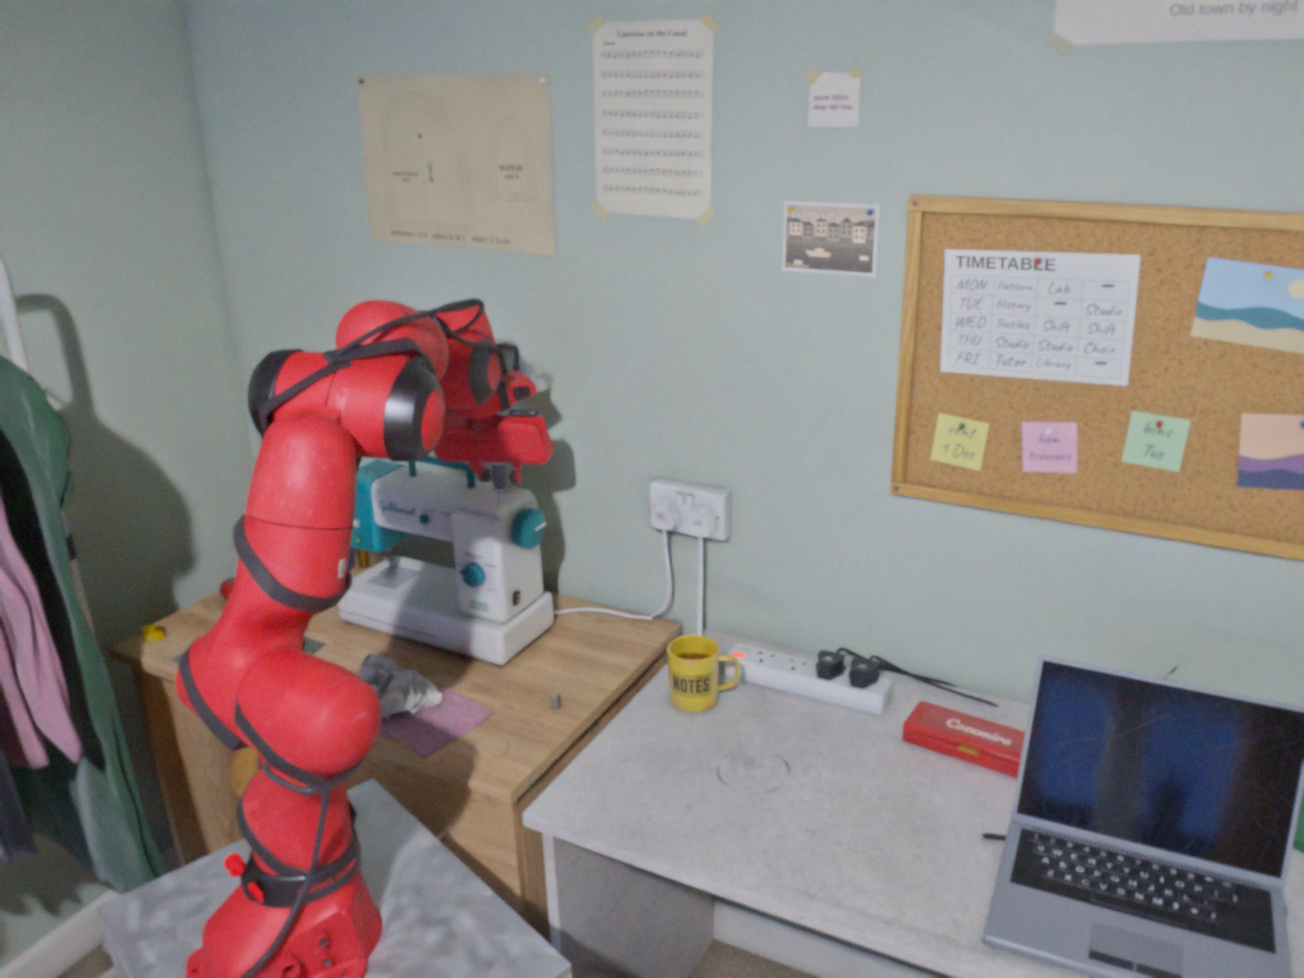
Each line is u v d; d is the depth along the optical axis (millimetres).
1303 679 1458
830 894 1284
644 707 1679
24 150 1804
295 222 2082
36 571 1564
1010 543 1601
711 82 1581
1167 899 1230
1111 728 1327
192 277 2162
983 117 1418
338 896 1154
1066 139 1377
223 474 2315
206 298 2201
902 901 1269
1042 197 1416
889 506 1677
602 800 1465
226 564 2361
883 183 1512
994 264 1467
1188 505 1449
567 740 1612
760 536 1811
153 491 2158
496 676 1775
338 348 1198
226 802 2163
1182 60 1283
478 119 1797
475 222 1872
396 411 1107
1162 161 1332
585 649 1852
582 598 2051
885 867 1325
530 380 1679
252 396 1126
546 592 1899
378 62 1859
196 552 2281
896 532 1687
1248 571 1447
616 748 1578
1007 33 1368
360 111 1913
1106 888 1249
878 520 1695
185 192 2113
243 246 2174
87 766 1646
